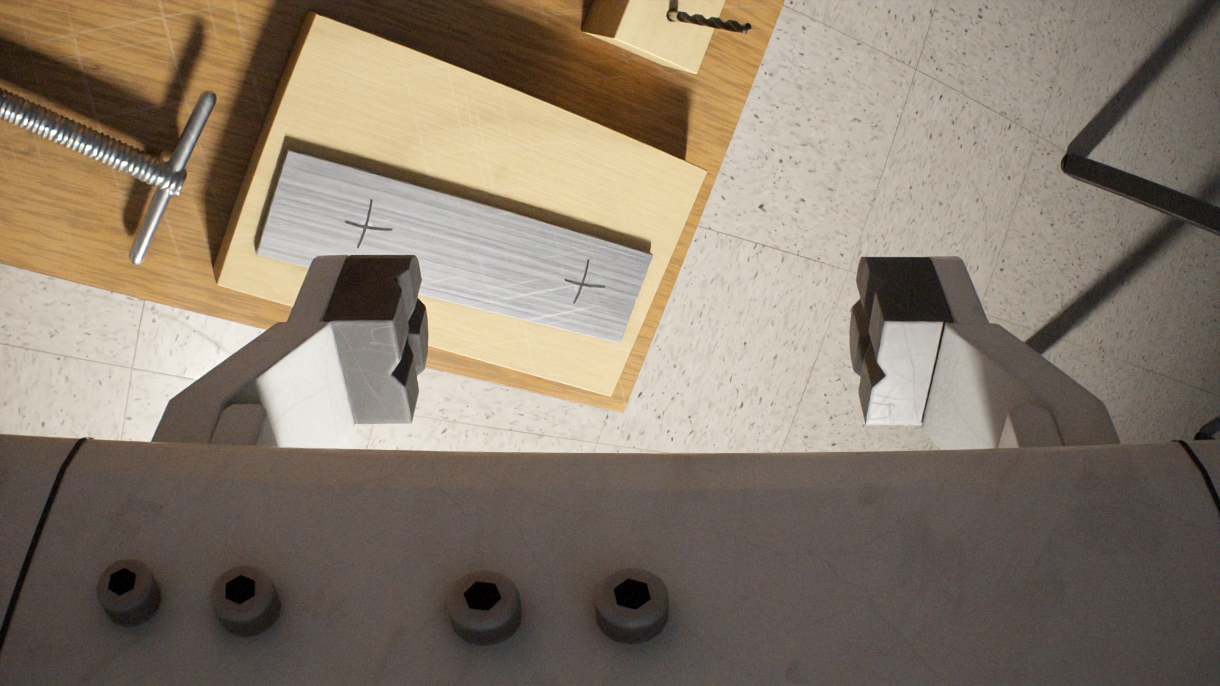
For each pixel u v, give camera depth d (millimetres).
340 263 140
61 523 91
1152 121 1659
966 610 82
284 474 97
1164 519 88
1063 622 80
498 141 375
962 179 1490
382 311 131
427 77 354
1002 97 1470
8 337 992
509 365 410
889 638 81
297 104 338
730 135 437
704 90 424
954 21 1381
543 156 384
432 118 361
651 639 82
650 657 81
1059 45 1489
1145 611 80
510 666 80
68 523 91
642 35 371
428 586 86
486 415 1289
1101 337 1789
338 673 80
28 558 87
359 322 130
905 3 1334
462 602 82
